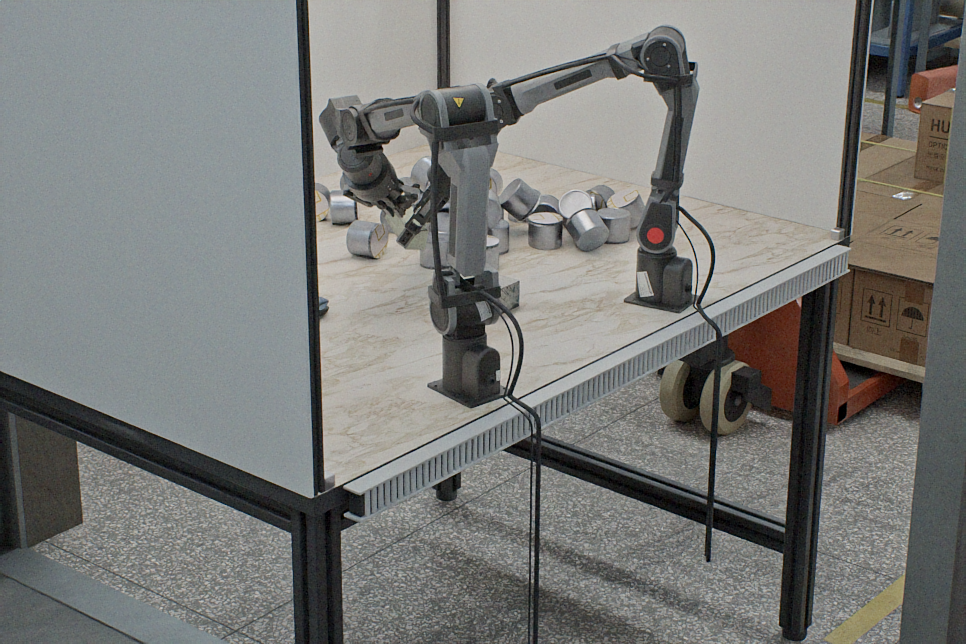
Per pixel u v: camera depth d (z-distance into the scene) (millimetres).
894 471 4245
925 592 2388
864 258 4534
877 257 4540
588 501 4094
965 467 2297
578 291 3015
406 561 3840
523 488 4152
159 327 2425
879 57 7958
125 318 2467
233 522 3998
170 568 3813
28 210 2538
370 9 3586
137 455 2574
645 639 3561
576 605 3677
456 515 4030
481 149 2489
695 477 4208
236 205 2254
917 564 2383
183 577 3778
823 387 3377
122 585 3749
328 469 2402
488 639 3558
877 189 5088
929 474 2332
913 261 4514
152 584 3752
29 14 2407
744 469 4248
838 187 3268
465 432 2516
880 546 3914
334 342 2806
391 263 3136
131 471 4227
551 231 3192
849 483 4186
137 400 2504
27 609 3665
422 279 3064
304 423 2290
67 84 2399
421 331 2850
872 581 3777
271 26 2122
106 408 2556
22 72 2454
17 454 3810
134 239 2405
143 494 4121
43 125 2459
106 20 2310
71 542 3917
